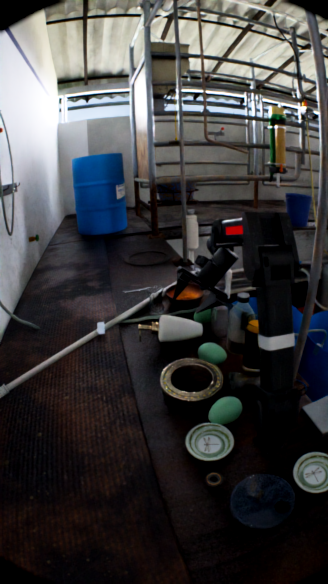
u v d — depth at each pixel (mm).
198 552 302
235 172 3452
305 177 3730
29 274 1377
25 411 564
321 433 474
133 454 481
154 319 972
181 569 263
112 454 479
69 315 976
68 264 1477
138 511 366
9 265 1060
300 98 1725
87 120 2701
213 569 269
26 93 1212
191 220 1459
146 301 1037
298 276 2345
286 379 450
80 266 1435
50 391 633
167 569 263
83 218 1985
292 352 450
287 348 449
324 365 1212
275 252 443
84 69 2188
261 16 1428
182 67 1506
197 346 826
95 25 1582
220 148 3258
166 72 1525
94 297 1100
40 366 706
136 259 1542
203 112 1608
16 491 369
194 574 262
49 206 2137
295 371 638
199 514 372
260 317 474
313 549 267
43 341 830
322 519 318
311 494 373
